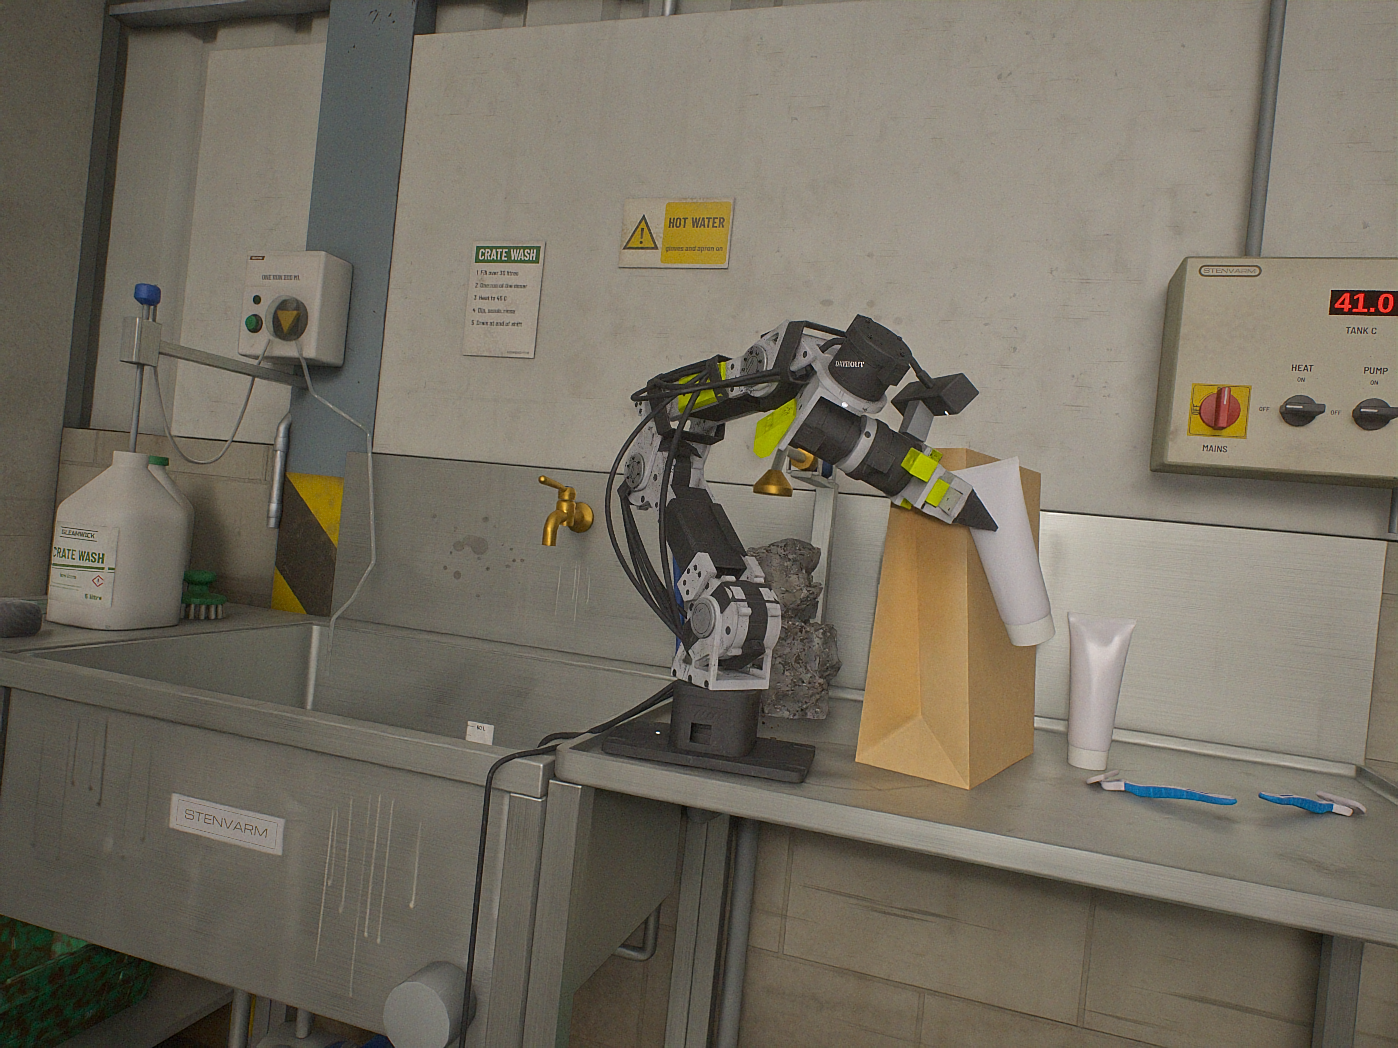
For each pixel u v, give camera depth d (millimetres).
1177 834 859
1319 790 1110
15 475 1874
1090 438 1340
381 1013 946
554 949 867
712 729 927
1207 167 1304
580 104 1608
